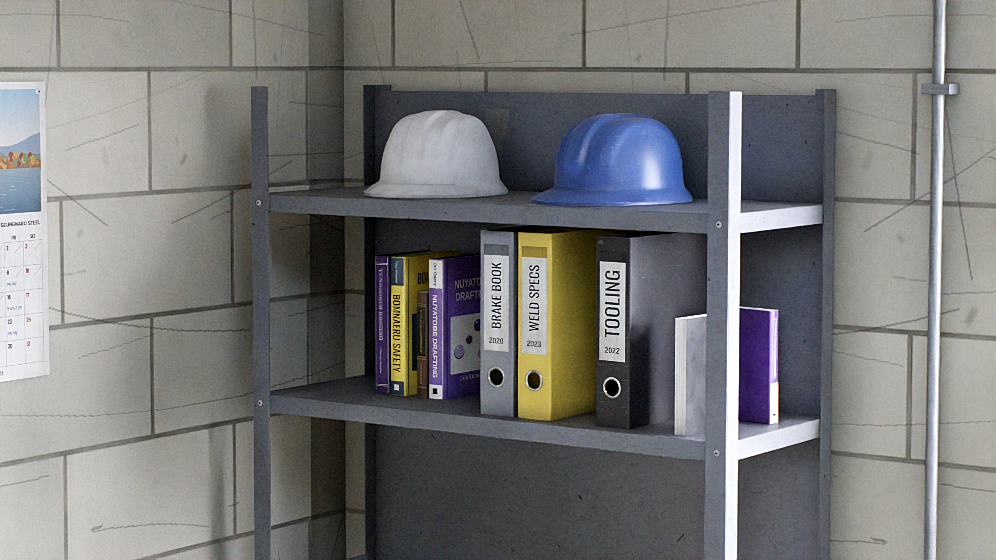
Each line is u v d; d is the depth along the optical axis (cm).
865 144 373.3
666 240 370.9
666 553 398.2
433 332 395.9
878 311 374.2
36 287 371.4
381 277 401.3
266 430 402.7
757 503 387.5
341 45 431.0
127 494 391.4
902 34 368.3
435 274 394.7
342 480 438.1
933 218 363.9
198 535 406.3
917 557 373.5
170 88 394.6
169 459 399.3
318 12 425.1
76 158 377.7
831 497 381.4
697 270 379.1
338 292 434.1
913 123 368.4
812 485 381.4
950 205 365.9
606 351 366.4
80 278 379.9
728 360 350.6
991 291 363.1
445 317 395.2
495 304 377.7
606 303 365.8
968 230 364.5
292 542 427.1
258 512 405.0
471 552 421.5
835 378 379.4
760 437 360.6
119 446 389.3
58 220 375.2
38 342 372.4
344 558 439.8
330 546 436.2
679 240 374.1
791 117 378.7
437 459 424.3
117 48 384.0
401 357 400.3
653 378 369.9
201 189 402.2
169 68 394.2
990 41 360.2
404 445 428.4
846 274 376.9
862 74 372.7
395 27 424.5
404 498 429.3
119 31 384.1
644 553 400.7
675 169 376.4
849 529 379.9
